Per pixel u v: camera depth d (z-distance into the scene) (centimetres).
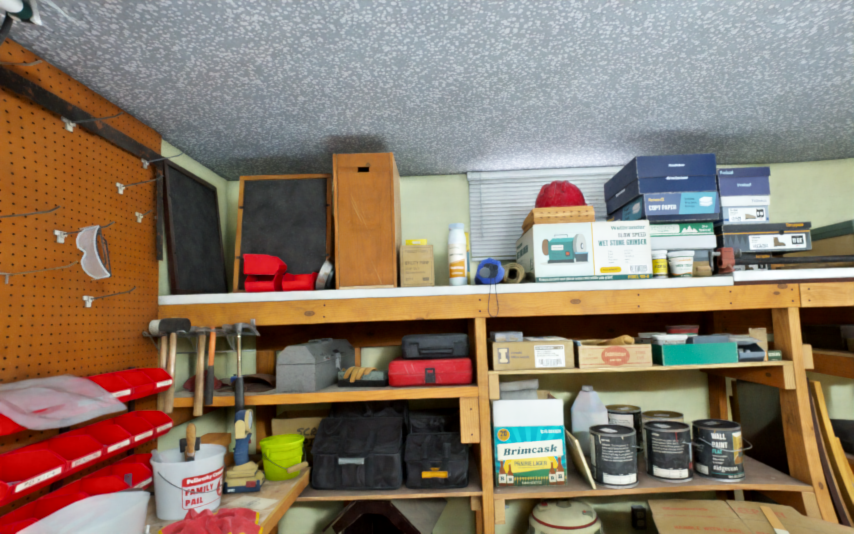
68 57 128.2
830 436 169.4
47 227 125.0
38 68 128.1
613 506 225.9
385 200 177.1
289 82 143.1
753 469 181.4
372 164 178.2
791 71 147.6
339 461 170.2
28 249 119.8
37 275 121.6
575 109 169.0
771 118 182.1
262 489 154.1
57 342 126.6
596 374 231.0
